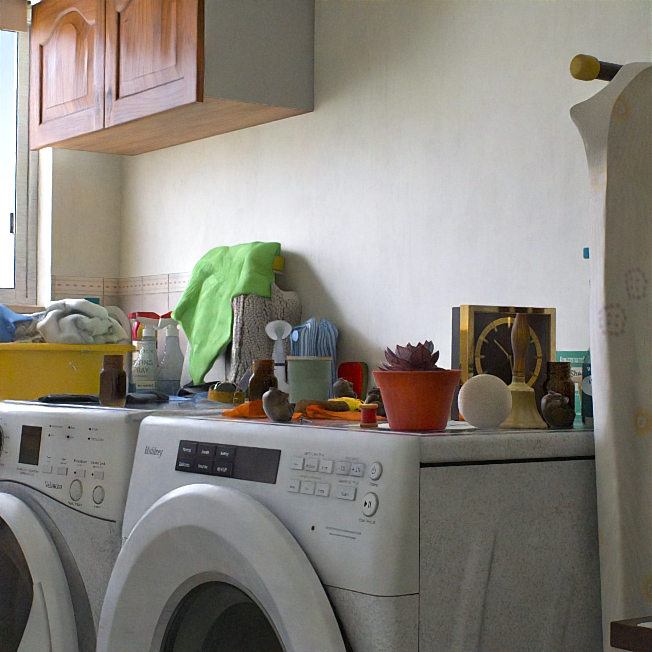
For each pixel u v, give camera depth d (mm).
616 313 1804
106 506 2248
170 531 1966
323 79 3264
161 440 2145
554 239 2636
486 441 1748
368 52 3124
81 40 3596
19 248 4017
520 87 2720
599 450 1811
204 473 2014
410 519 1675
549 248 2646
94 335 3464
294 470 1837
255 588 1824
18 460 2476
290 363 2550
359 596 1685
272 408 2061
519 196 2716
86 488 2291
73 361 3411
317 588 1714
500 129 2765
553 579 1813
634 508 1799
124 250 4068
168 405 2570
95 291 4031
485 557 1738
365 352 3110
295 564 1732
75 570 2327
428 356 1821
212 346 3340
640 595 1795
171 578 2014
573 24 2607
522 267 2705
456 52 2878
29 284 4022
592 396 1837
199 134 3641
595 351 1819
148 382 3632
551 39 2653
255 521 1798
